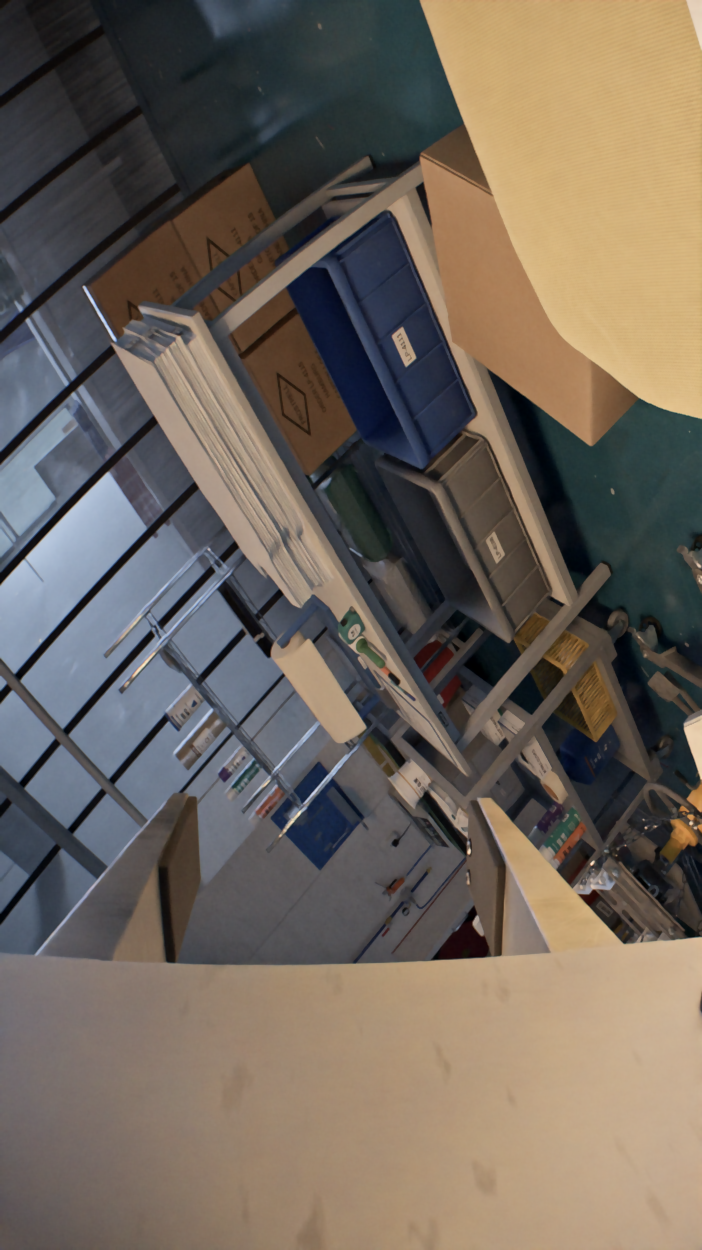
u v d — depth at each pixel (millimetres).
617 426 2217
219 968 75
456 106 1774
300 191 2636
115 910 102
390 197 1783
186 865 137
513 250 1565
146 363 1527
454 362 2180
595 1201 55
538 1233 51
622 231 439
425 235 1900
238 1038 65
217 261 2818
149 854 121
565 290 508
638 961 91
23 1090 51
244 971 76
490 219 1546
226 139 2789
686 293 436
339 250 1816
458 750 2458
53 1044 57
